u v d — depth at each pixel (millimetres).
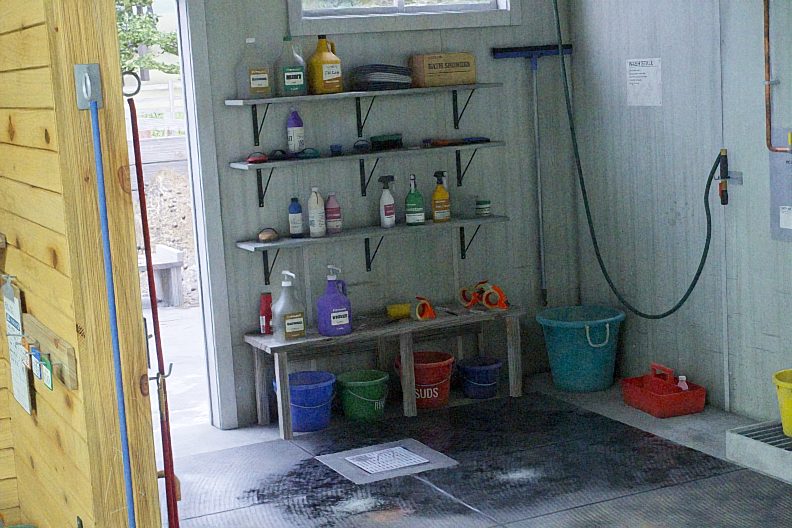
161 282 10801
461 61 6920
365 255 7045
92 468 2764
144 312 10356
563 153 7511
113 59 2694
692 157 6587
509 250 7425
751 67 6122
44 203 2875
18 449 3638
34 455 3400
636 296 7157
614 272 7319
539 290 7538
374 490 5673
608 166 7252
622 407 6762
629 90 6993
